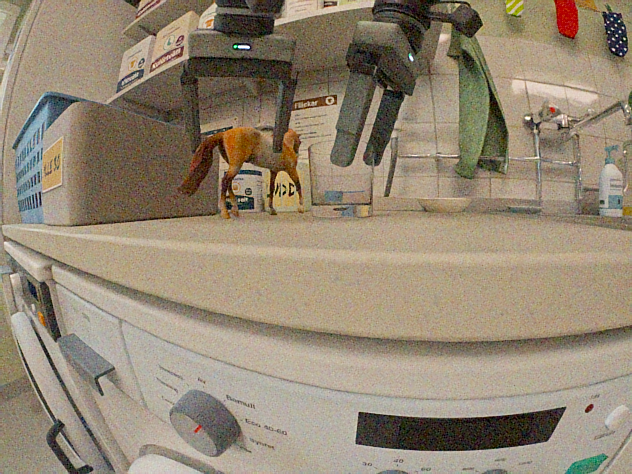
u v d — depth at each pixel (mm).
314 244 87
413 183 632
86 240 126
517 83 501
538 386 70
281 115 281
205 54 193
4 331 554
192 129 260
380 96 634
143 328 141
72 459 402
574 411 63
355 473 102
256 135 312
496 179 558
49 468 311
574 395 64
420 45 209
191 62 195
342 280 74
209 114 813
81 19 484
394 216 299
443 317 65
